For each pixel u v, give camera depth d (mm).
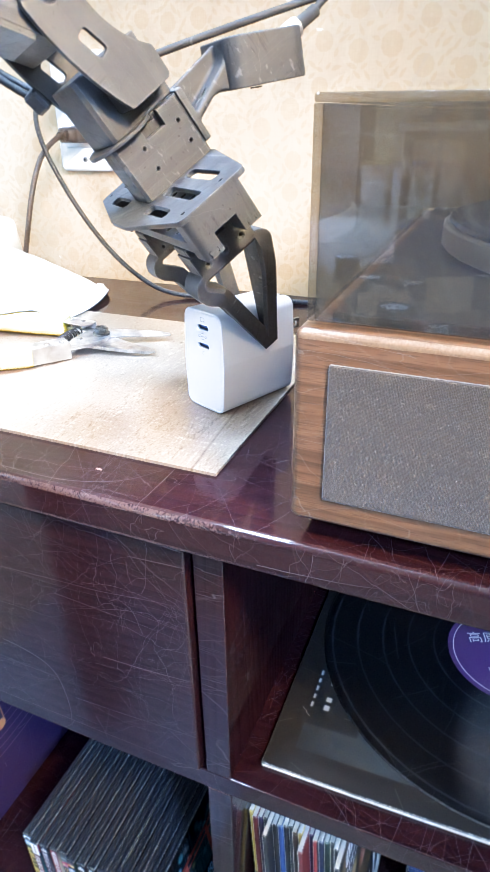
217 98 614
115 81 293
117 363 480
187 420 389
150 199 333
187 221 285
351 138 582
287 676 479
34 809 778
